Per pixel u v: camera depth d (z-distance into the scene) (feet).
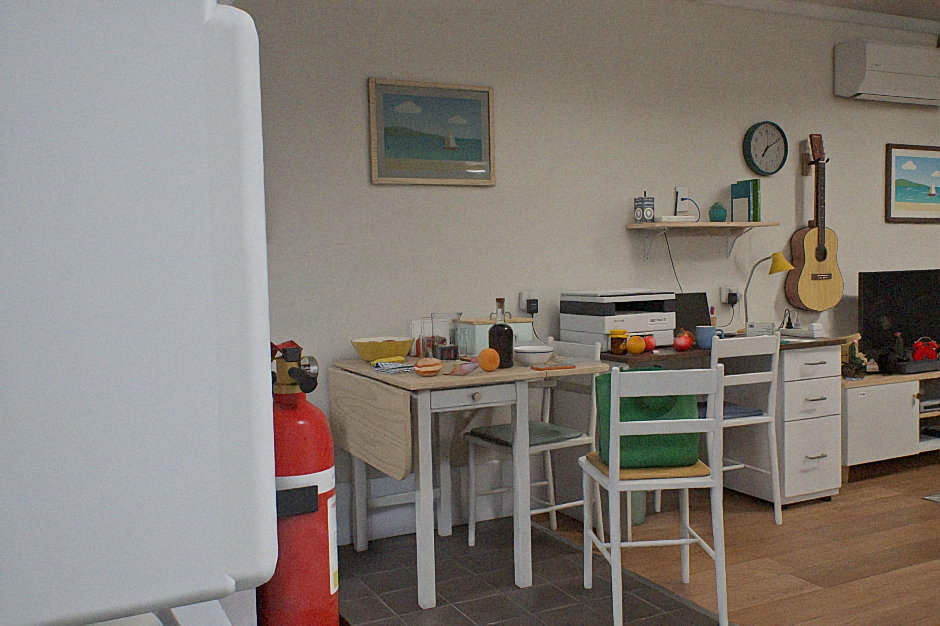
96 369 0.513
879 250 15.982
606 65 13.168
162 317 0.528
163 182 0.525
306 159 11.180
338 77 11.325
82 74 0.503
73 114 0.502
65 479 0.508
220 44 0.537
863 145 15.688
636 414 8.973
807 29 14.967
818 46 15.098
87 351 0.510
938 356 16.828
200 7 0.531
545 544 11.420
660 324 12.183
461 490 12.329
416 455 9.353
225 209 0.542
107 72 0.509
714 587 9.818
